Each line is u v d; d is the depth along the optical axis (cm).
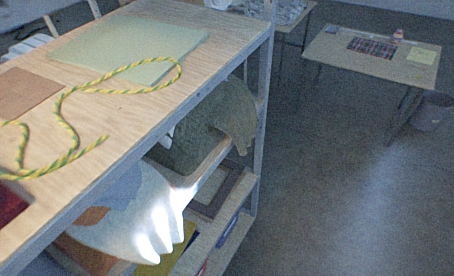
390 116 316.0
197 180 94.6
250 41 88.4
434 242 215.4
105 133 61.1
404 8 502.4
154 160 101.0
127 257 71.8
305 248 216.4
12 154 57.8
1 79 77.5
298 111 328.6
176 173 97.1
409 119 311.3
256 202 197.3
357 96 343.4
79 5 595.9
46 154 57.4
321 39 285.4
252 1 308.0
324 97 344.8
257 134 143.2
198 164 98.9
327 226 228.1
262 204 244.7
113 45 86.6
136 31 93.2
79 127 62.8
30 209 48.5
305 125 311.7
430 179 255.4
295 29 476.0
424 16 489.8
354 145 288.0
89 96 70.8
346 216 233.5
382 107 327.3
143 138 60.6
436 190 247.1
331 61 255.7
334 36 288.7
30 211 48.2
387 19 487.7
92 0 120.5
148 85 71.8
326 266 206.5
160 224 78.2
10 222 46.9
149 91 70.9
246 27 94.5
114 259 76.1
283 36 306.6
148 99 68.9
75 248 73.4
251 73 388.4
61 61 83.3
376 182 255.6
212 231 146.1
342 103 335.4
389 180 256.5
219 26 95.9
